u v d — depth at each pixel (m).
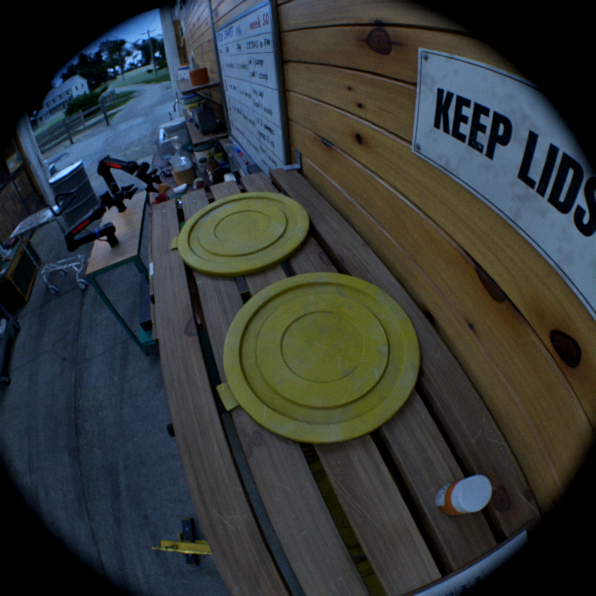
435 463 0.286
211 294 0.473
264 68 0.640
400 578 0.202
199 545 1.005
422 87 0.249
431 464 0.286
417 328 0.406
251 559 0.234
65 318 2.417
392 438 0.314
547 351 0.224
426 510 0.252
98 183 4.551
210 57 1.361
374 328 0.398
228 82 1.103
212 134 1.575
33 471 1.420
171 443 1.677
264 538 0.257
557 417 0.210
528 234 0.209
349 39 0.309
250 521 0.265
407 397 0.332
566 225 0.160
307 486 0.288
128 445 1.656
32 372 2.024
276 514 0.269
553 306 0.204
